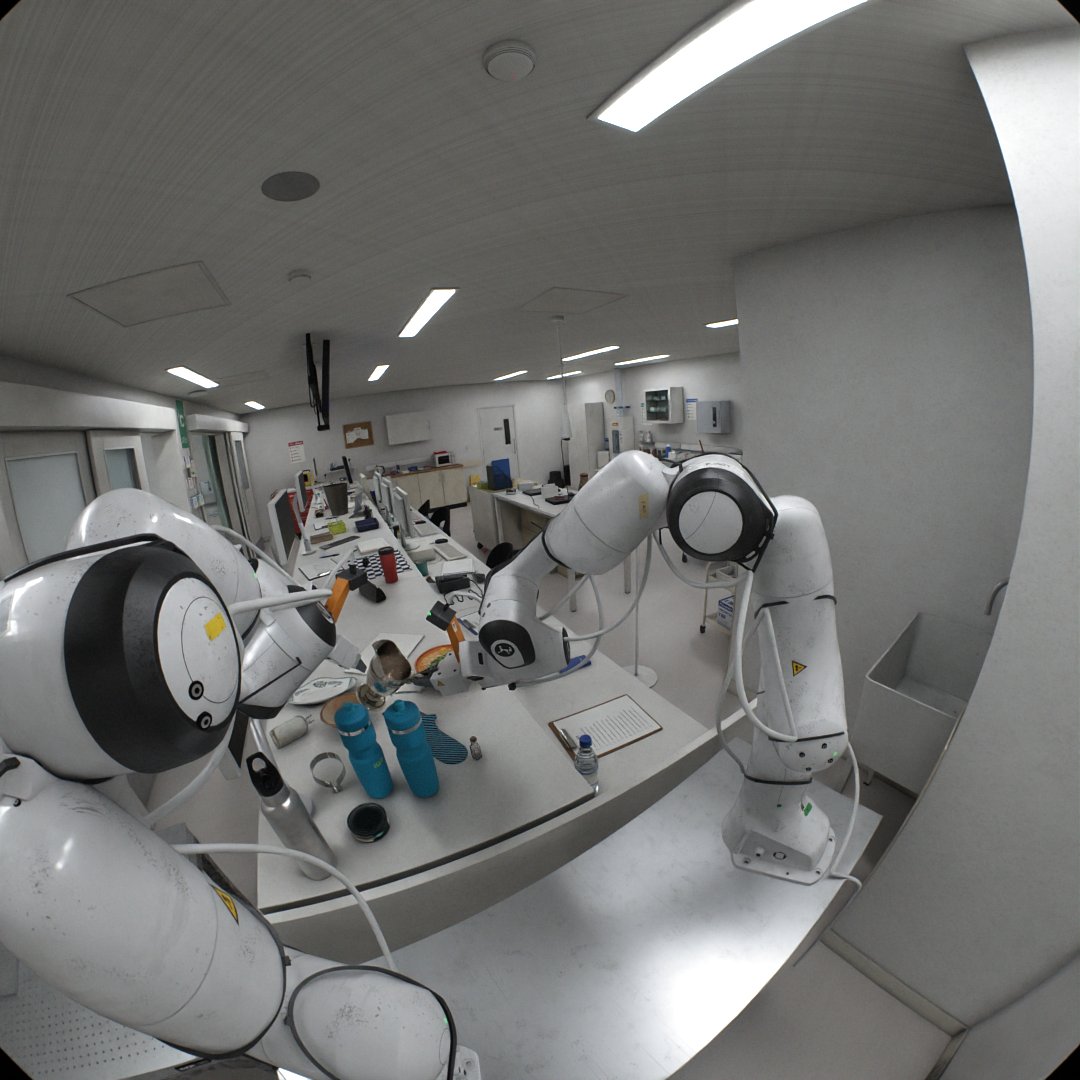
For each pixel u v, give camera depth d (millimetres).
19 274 577
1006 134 263
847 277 1350
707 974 387
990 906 443
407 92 617
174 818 1542
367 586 1889
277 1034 135
